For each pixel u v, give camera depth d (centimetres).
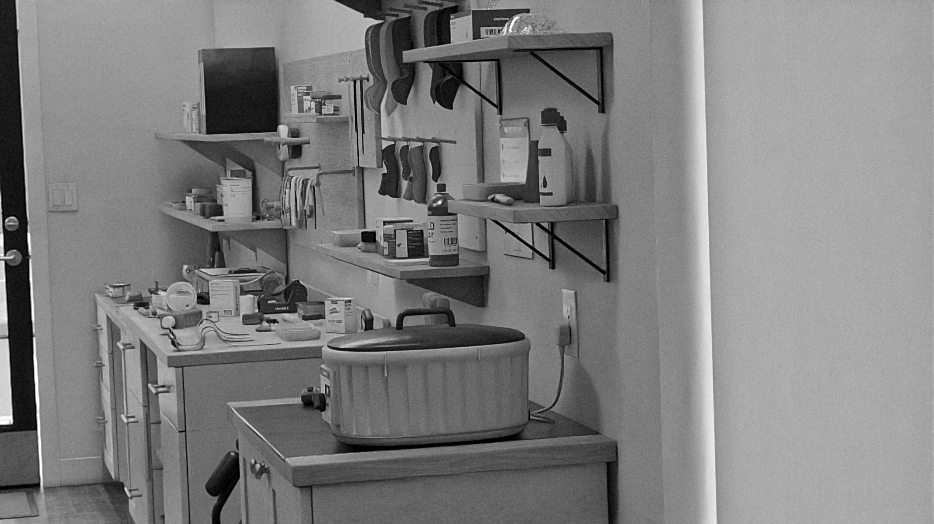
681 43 348.4
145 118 877.7
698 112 349.9
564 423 397.2
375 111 538.4
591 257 384.9
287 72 691.3
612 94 367.9
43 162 867.4
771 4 318.3
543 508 374.9
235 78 717.4
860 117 289.7
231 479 523.1
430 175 499.9
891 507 286.7
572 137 392.4
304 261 691.2
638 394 362.7
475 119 456.0
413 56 432.4
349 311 584.2
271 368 555.3
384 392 372.7
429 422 373.8
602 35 365.3
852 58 291.3
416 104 510.4
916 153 273.7
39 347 871.6
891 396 284.9
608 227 374.1
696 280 351.6
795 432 318.0
